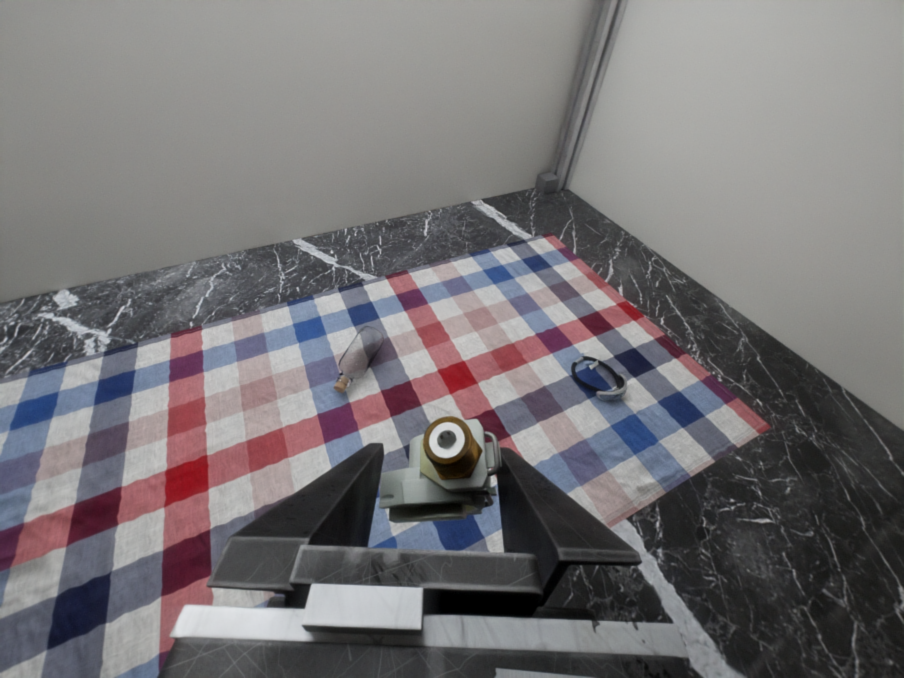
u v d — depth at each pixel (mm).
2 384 469
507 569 73
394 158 676
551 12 615
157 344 521
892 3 376
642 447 440
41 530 360
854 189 442
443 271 653
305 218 684
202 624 69
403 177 712
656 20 587
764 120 500
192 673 63
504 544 146
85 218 536
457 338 547
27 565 341
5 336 522
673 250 681
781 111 481
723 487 412
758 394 499
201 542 358
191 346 520
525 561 74
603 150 756
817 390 507
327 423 447
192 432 434
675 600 340
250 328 547
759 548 372
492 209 806
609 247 723
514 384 495
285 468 409
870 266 450
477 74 634
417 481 163
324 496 106
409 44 558
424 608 78
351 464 139
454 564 74
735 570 358
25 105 433
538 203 831
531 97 709
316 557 74
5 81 413
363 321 564
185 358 506
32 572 337
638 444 442
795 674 308
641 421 464
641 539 374
